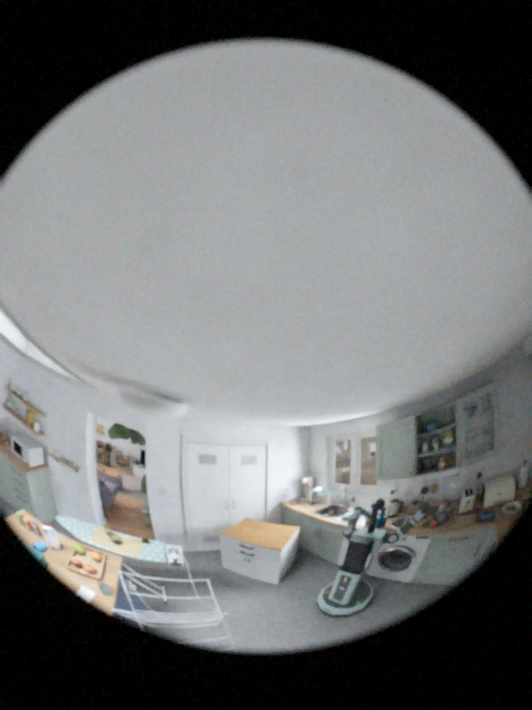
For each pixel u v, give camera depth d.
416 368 0.286
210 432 2.092
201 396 0.471
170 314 0.143
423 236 0.059
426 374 0.346
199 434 2.008
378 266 0.092
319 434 2.606
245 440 2.268
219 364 0.246
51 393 0.949
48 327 0.135
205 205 0.063
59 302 0.097
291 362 0.237
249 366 0.251
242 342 0.189
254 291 0.122
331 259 0.094
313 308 0.137
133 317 0.143
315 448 2.565
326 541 0.992
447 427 0.775
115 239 0.067
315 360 0.231
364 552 0.327
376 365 0.254
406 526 0.342
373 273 0.098
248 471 2.061
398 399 0.782
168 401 0.451
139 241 0.074
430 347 0.194
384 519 0.711
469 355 0.237
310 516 1.398
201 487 1.654
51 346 0.210
